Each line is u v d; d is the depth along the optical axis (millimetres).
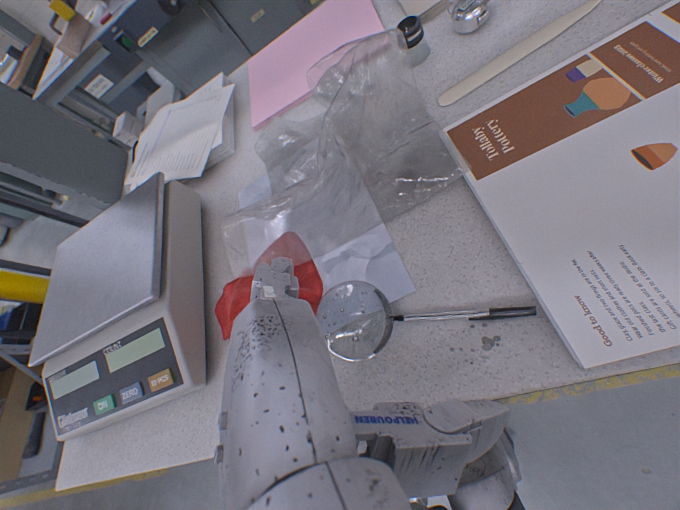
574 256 249
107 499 1606
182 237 456
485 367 262
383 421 117
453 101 368
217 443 362
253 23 1719
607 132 269
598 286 235
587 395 879
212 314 441
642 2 306
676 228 226
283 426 87
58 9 1367
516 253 270
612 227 244
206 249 500
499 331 266
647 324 215
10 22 2405
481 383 259
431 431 117
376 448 111
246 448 86
